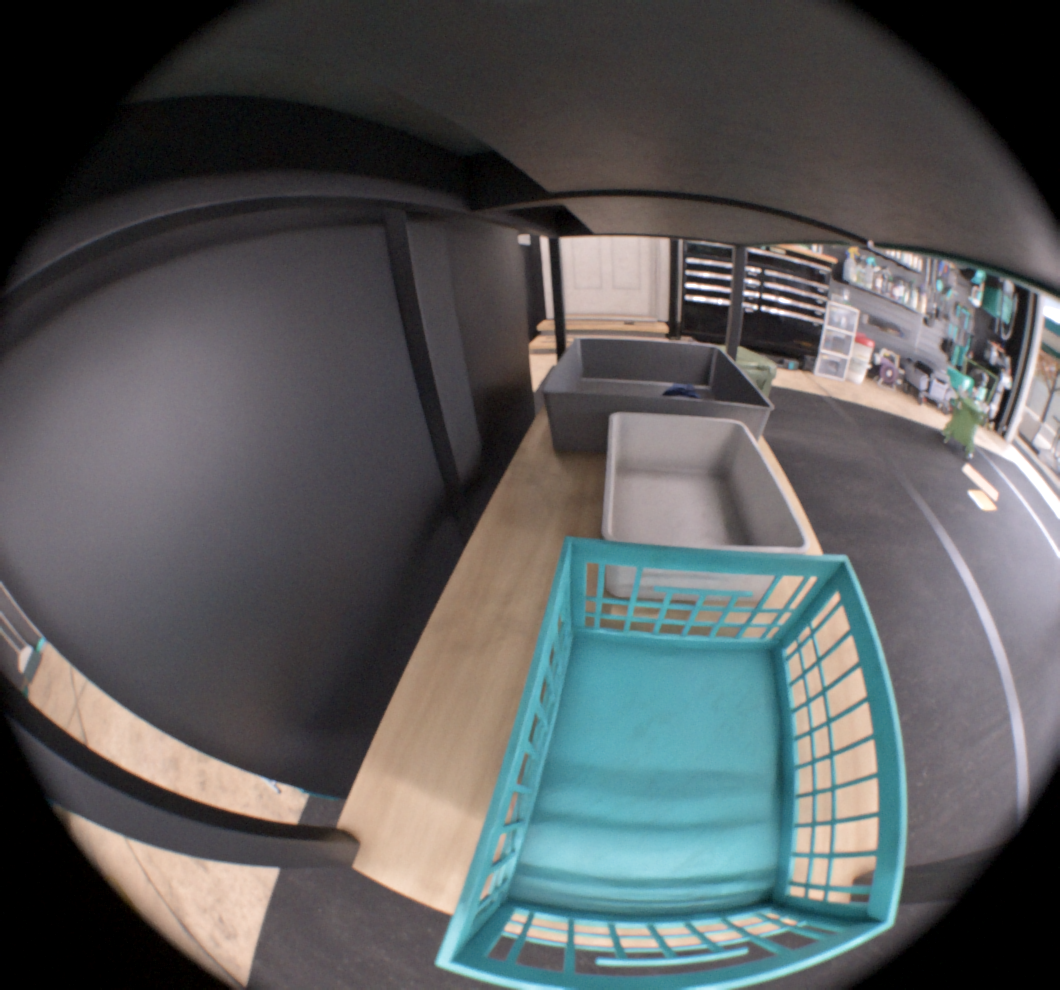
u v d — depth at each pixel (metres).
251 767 0.196
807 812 0.181
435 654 0.422
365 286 0.368
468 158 0.316
